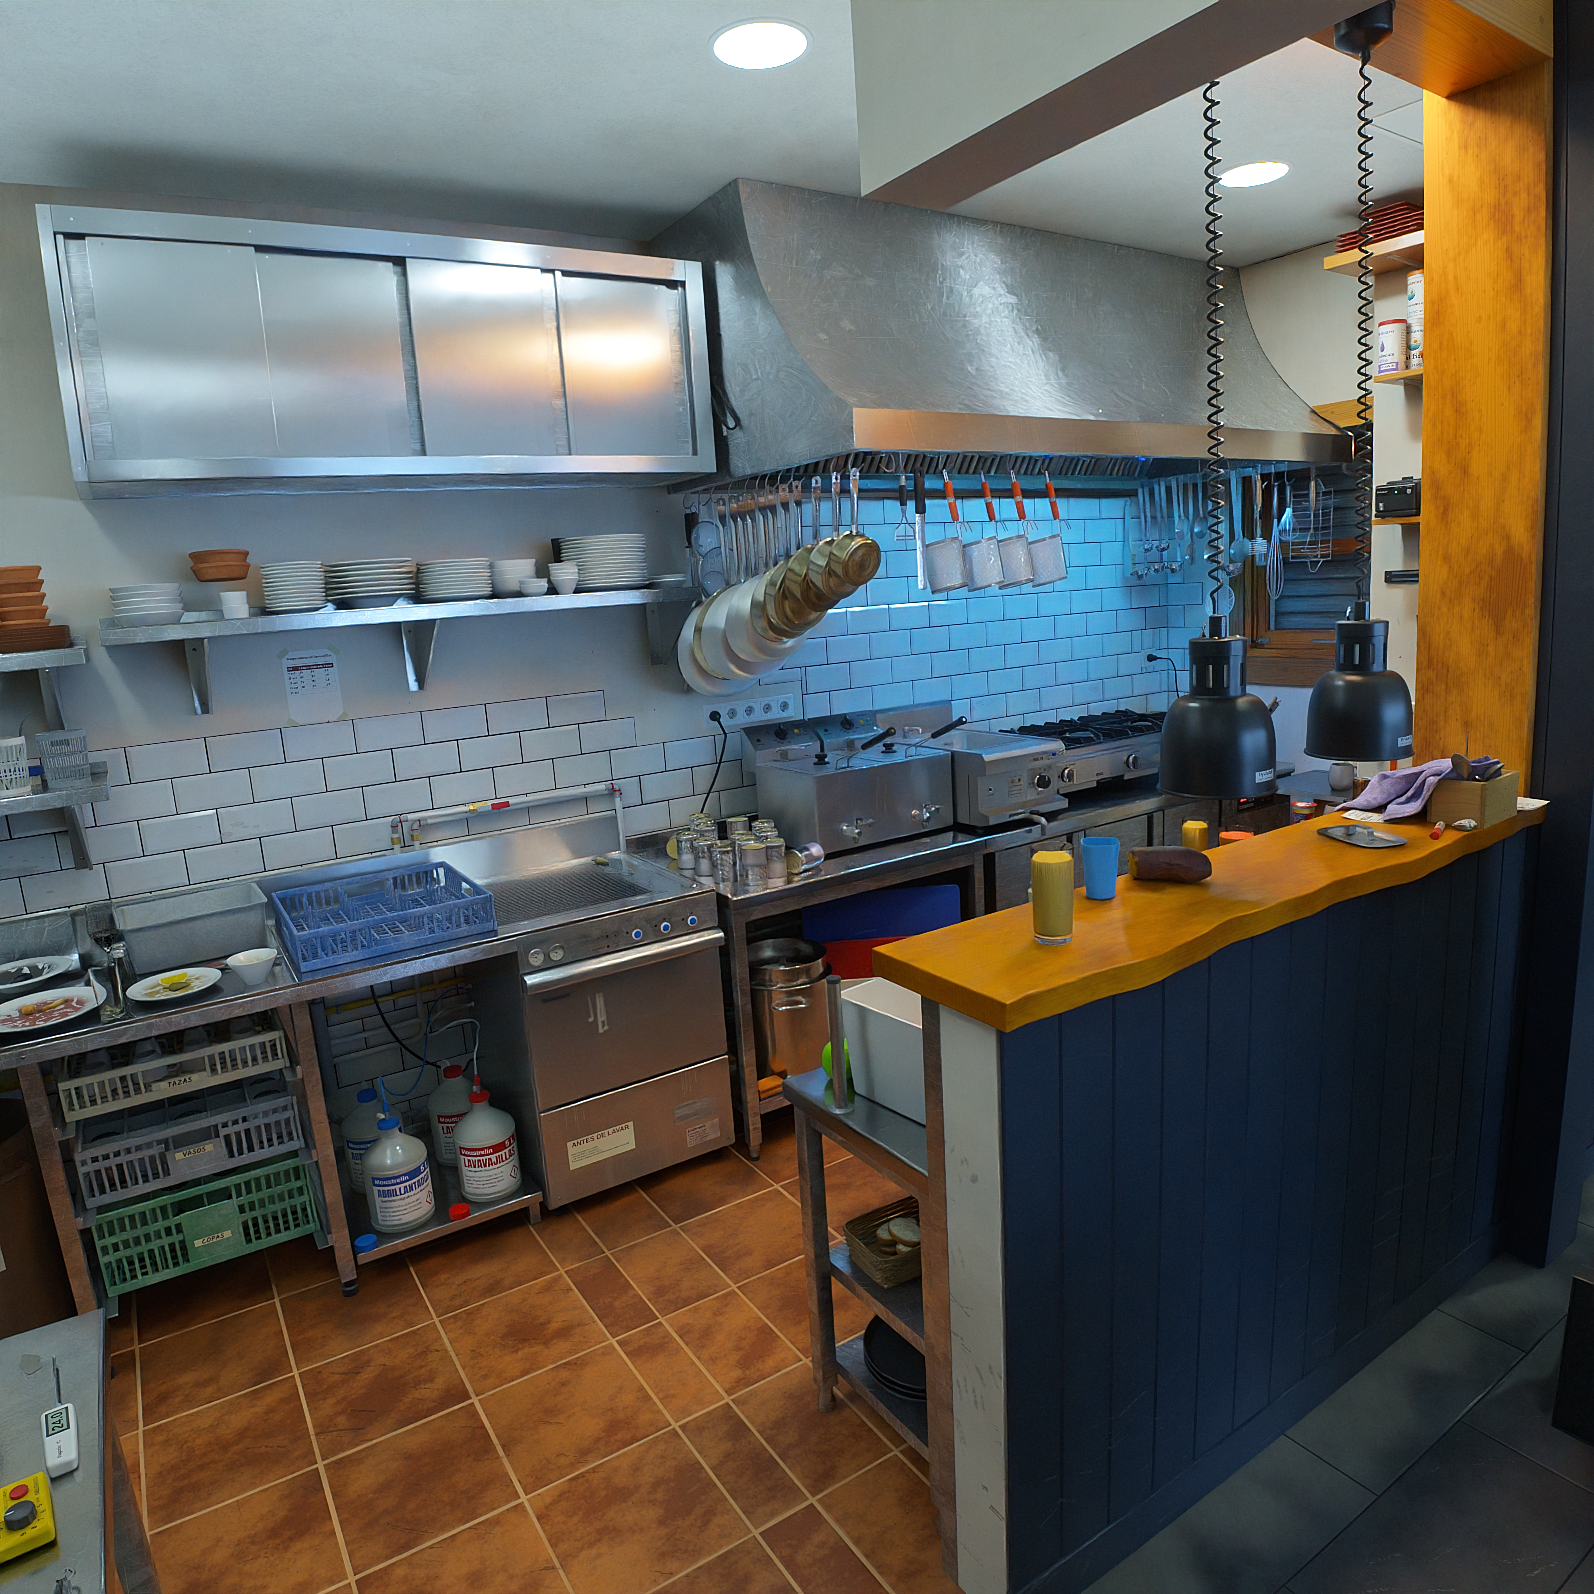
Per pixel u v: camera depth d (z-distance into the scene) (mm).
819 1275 2140
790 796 3514
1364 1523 1828
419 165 2703
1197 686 1802
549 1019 2866
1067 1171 1581
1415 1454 1965
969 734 4102
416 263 2729
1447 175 2236
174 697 2891
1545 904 2344
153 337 2435
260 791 3035
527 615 3403
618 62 2251
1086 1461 1710
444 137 2551
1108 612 4836
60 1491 1004
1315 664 4441
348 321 2681
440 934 2744
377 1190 2764
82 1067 2652
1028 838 3675
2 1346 1226
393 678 3204
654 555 3613
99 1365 1190
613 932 2937
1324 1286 2063
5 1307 2356
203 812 2962
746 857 3170
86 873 2820
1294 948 1837
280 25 1977
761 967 3486
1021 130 1031
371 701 3178
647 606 3610
